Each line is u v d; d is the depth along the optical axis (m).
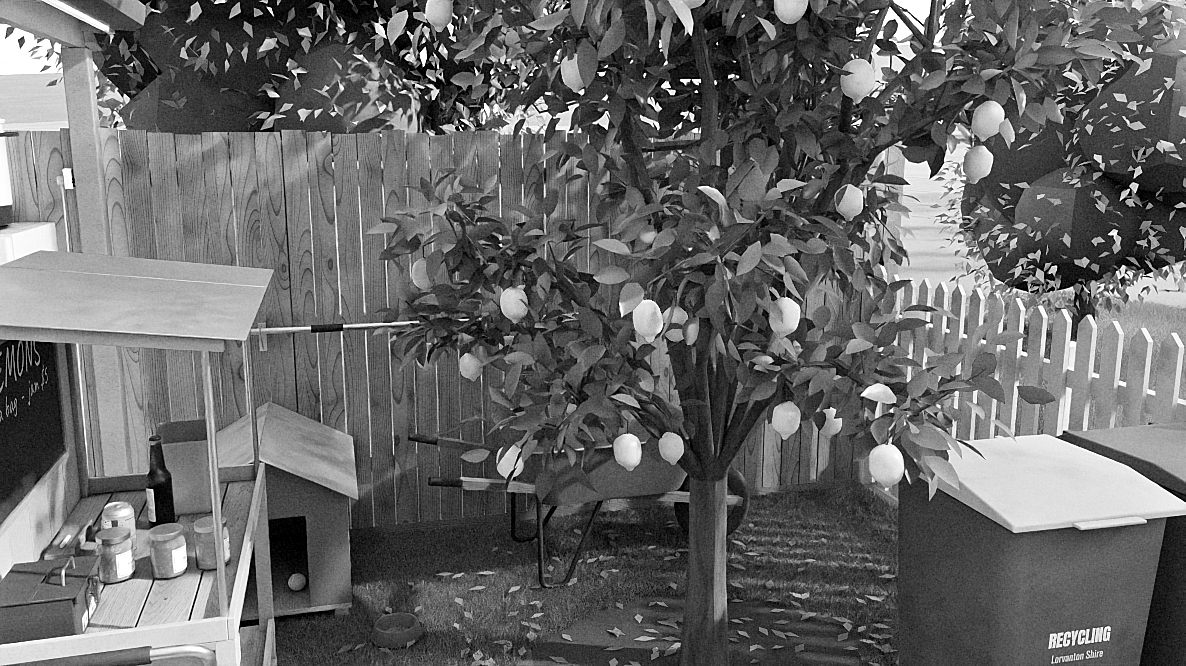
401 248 2.545
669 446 2.591
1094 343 3.453
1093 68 2.260
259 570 2.817
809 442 4.876
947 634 2.534
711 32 3.197
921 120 2.425
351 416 4.241
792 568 4.044
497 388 2.536
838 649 3.402
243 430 3.866
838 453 4.934
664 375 4.600
